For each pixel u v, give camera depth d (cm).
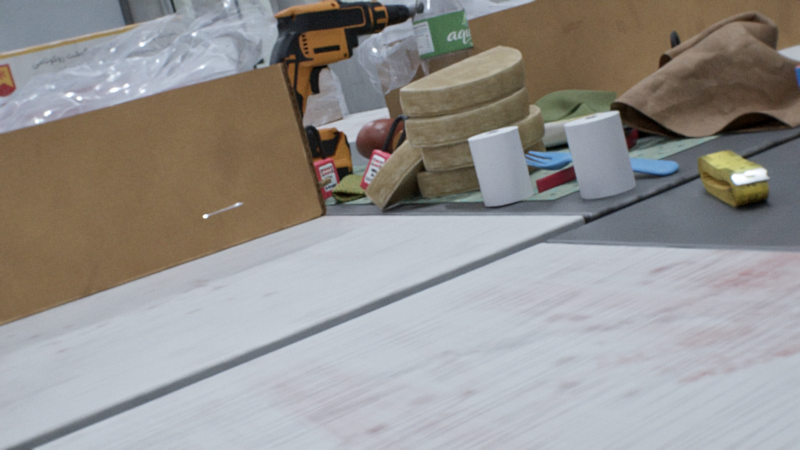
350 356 51.8
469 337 49.6
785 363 36.2
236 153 101.6
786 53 148.0
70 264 93.8
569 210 74.5
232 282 82.0
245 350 59.0
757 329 40.3
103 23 852.7
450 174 96.2
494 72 93.6
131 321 76.9
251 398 49.2
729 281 47.5
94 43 204.4
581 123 75.5
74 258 93.9
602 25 143.9
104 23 853.1
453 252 70.7
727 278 48.0
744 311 42.8
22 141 91.6
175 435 46.6
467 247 71.1
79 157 94.0
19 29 819.3
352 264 76.1
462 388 42.6
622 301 48.8
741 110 92.0
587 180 76.4
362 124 256.1
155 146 97.5
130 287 93.5
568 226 70.8
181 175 98.8
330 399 45.8
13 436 53.7
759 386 34.9
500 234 72.5
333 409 44.3
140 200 96.8
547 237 69.9
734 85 92.2
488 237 72.6
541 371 42.1
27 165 91.8
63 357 70.4
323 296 67.7
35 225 92.2
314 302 66.6
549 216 74.3
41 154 92.4
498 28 138.8
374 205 104.5
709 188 67.3
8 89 196.3
